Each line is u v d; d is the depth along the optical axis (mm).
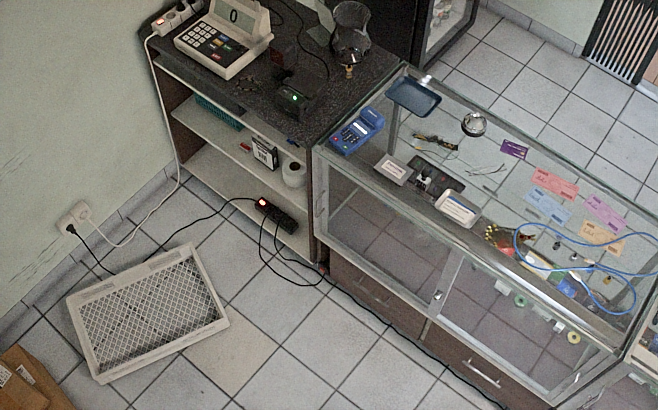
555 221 1820
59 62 2053
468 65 3444
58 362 2533
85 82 2212
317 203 2209
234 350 2581
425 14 2831
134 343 2588
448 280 1962
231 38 2137
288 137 2008
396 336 2618
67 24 1986
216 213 2909
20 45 1872
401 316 2422
